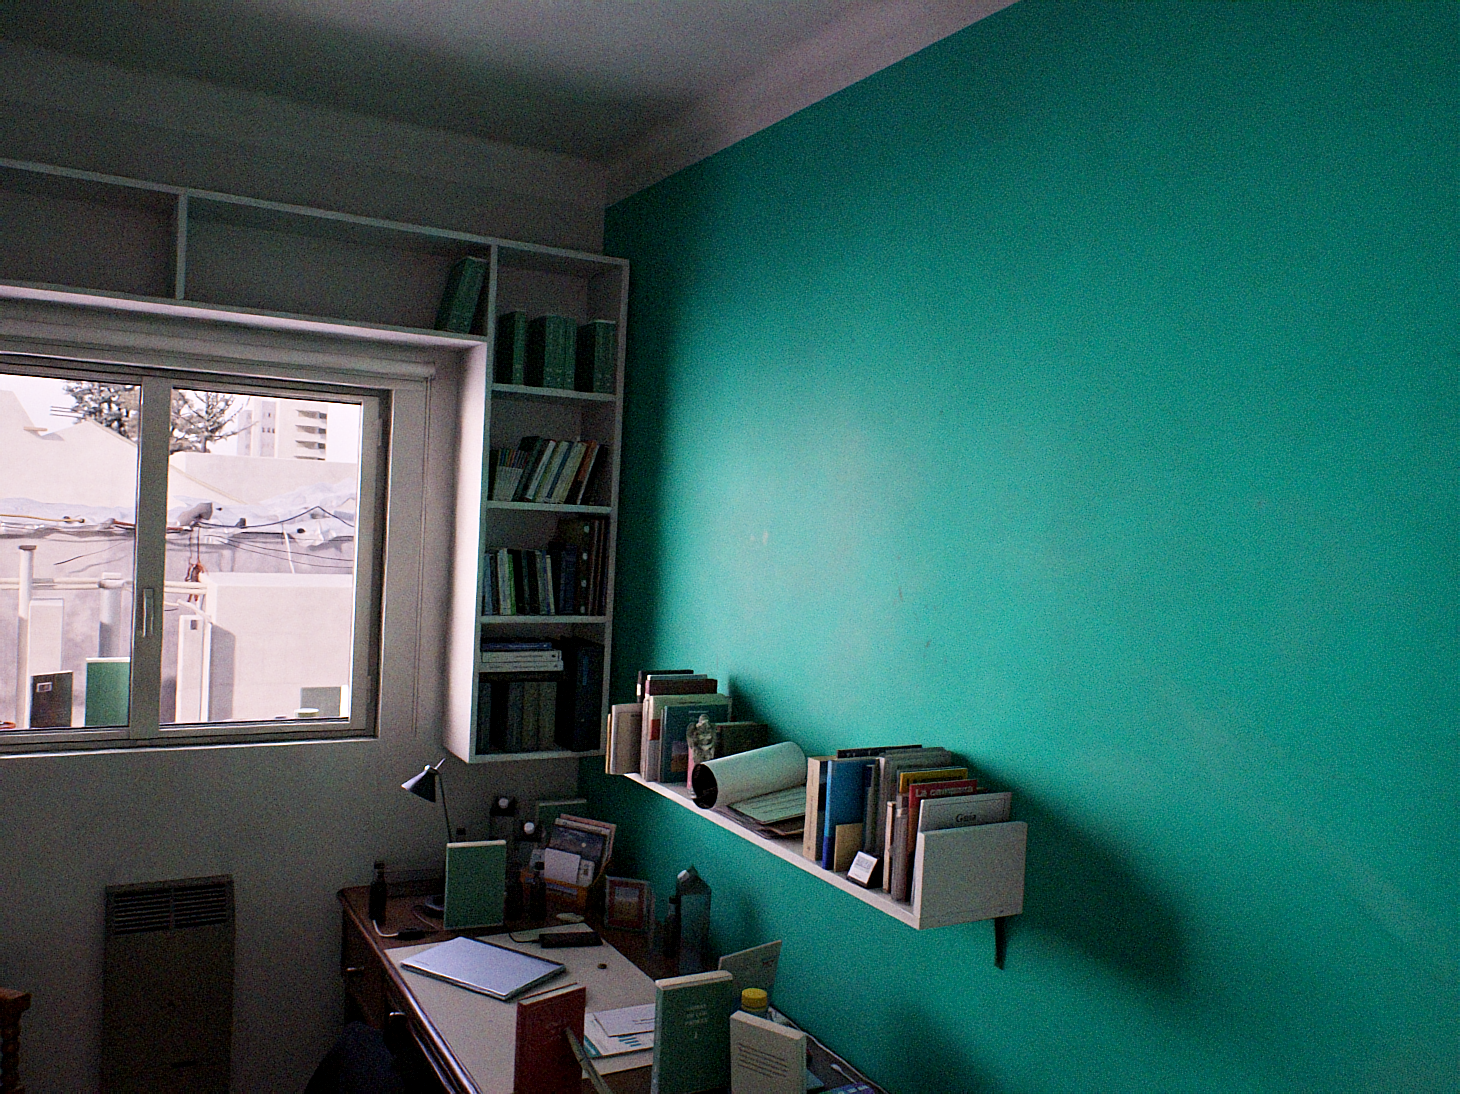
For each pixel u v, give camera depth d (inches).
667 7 100.87
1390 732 59.42
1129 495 74.49
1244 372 67.46
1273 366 65.84
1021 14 84.38
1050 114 81.56
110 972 121.66
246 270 129.47
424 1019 101.66
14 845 121.52
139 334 122.67
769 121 114.73
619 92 122.12
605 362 139.49
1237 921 66.76
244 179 129.06
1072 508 78.67
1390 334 60.04
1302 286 64.43
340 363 132.54
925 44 93.88
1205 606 69.28
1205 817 68.83
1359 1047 60.31
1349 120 62.33
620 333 139.78
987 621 85.56
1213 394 69.24
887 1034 94.26
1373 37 61.31
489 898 123.57
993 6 87.00
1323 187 63.52
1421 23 59.12
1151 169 73.74
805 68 109.07
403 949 115.90
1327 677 62.47
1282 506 65.09
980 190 87.64
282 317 121.35
